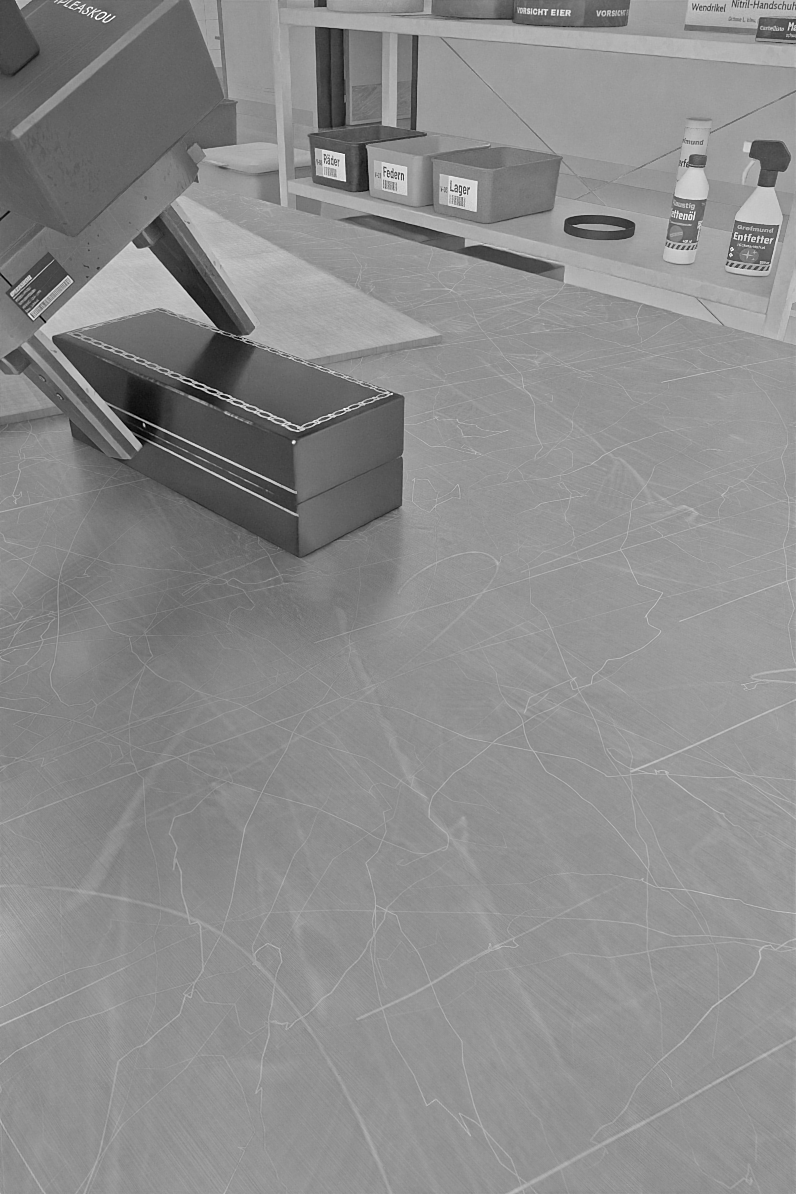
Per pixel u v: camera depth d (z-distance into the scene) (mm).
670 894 222
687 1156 174
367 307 576
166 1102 180
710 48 1651
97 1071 185
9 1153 172
